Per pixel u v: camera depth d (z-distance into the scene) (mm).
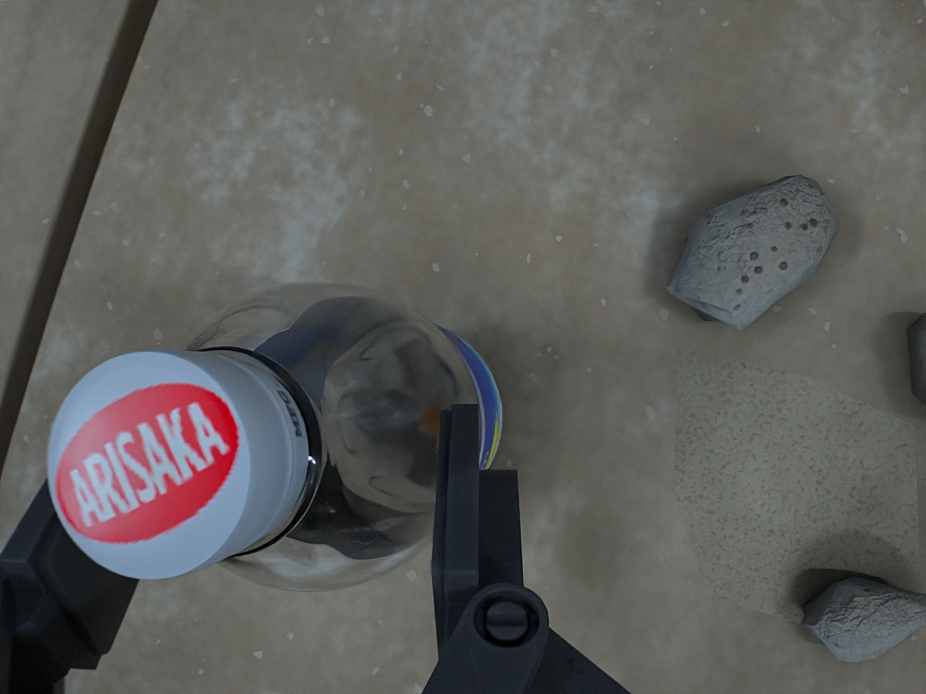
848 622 260
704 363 297
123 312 338
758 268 263
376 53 326
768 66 300
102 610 126
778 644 286
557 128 312
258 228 330
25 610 110
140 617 328
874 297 288
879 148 291
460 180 317
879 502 283
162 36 343
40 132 351
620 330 303
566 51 313
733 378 294
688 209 302
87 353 340
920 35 290
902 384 285
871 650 264
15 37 357
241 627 321
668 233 302
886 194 290
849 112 293
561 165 311
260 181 331
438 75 321
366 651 312
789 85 298
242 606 321
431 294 316
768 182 297
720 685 289
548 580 302
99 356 339
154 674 326
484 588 105
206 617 324
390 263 320
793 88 298
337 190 325
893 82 291
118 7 348
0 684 96
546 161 312
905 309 286
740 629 289
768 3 301
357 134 325
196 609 325
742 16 302
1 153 354
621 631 296
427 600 309
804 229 260
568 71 312
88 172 360
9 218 351
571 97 312
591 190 308
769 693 286
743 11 302
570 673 99
